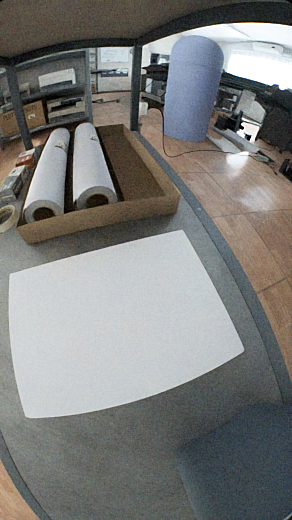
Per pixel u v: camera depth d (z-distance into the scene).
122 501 0.098
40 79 0.842
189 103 0.990
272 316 0.524
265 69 1.759
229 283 0.341
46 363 0.234
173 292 0.320
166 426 0.198
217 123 1.680
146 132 1.350
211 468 0.095
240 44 1.673
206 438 0.171
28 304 0.284
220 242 0.397
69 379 0.226
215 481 0.069
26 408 0.184
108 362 0.248
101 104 2.392
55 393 0.210
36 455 0.135
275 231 0.763
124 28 0.211
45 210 0.384
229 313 0.306
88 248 0.364
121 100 2.720
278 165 1.375
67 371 0.233
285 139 1.533
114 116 1.723
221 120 1.607
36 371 0.224
